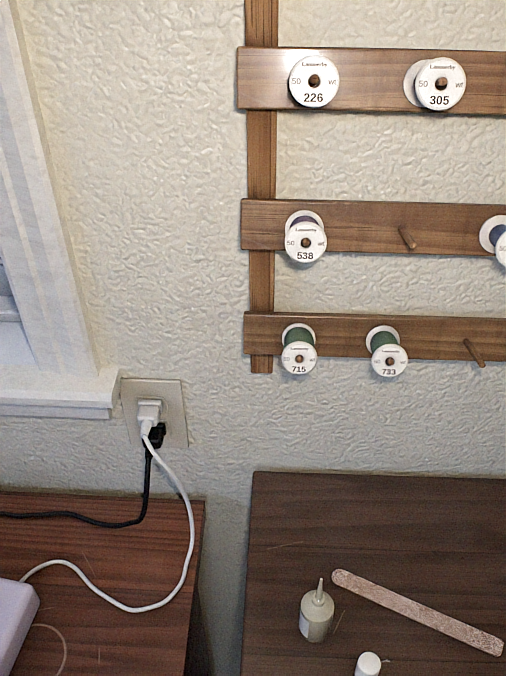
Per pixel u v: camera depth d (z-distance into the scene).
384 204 0.481
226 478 0.787
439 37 0.426
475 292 0.572
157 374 0.667
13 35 0.425
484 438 0.710
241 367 0.653
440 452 0.731
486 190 0.503
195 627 0.884
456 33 0.424
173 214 0.534
